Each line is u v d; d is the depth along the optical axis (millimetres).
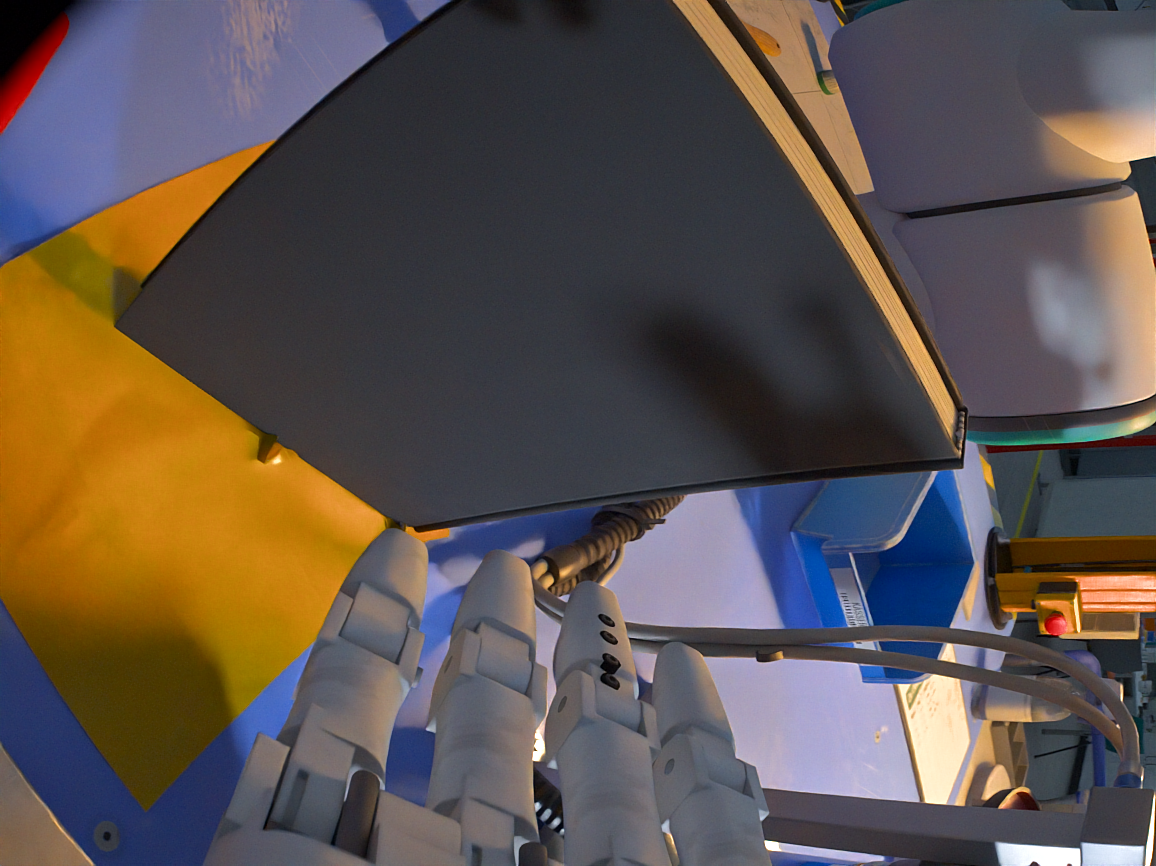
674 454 315
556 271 229
